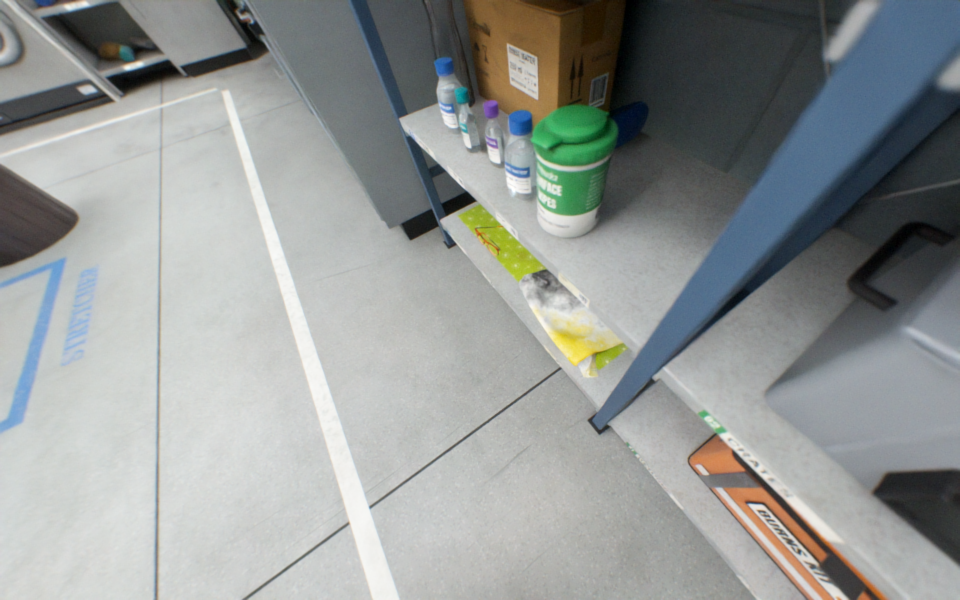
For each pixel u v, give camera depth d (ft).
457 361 2.977
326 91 2.441
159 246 4.346
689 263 1.441
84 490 2.608
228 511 2.429
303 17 2.103
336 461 2.565
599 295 1.384
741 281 0.696
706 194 1.692
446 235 3.686
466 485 2.389
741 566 1.666
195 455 2.692
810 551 1.329
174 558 2.287
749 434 1.027
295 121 6.198
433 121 2.422
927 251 1.014
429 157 3.315
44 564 2.336
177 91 7.711
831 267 1.362
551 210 1.465
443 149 2.180
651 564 2.044
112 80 7.992
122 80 8.491
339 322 3.353
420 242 3.942
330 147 5.494
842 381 0.789
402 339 3.166
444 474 2.445
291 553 2.243
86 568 2.299
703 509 1.816
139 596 2.180
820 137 0.452
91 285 4.015
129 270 4.118
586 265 1.486
